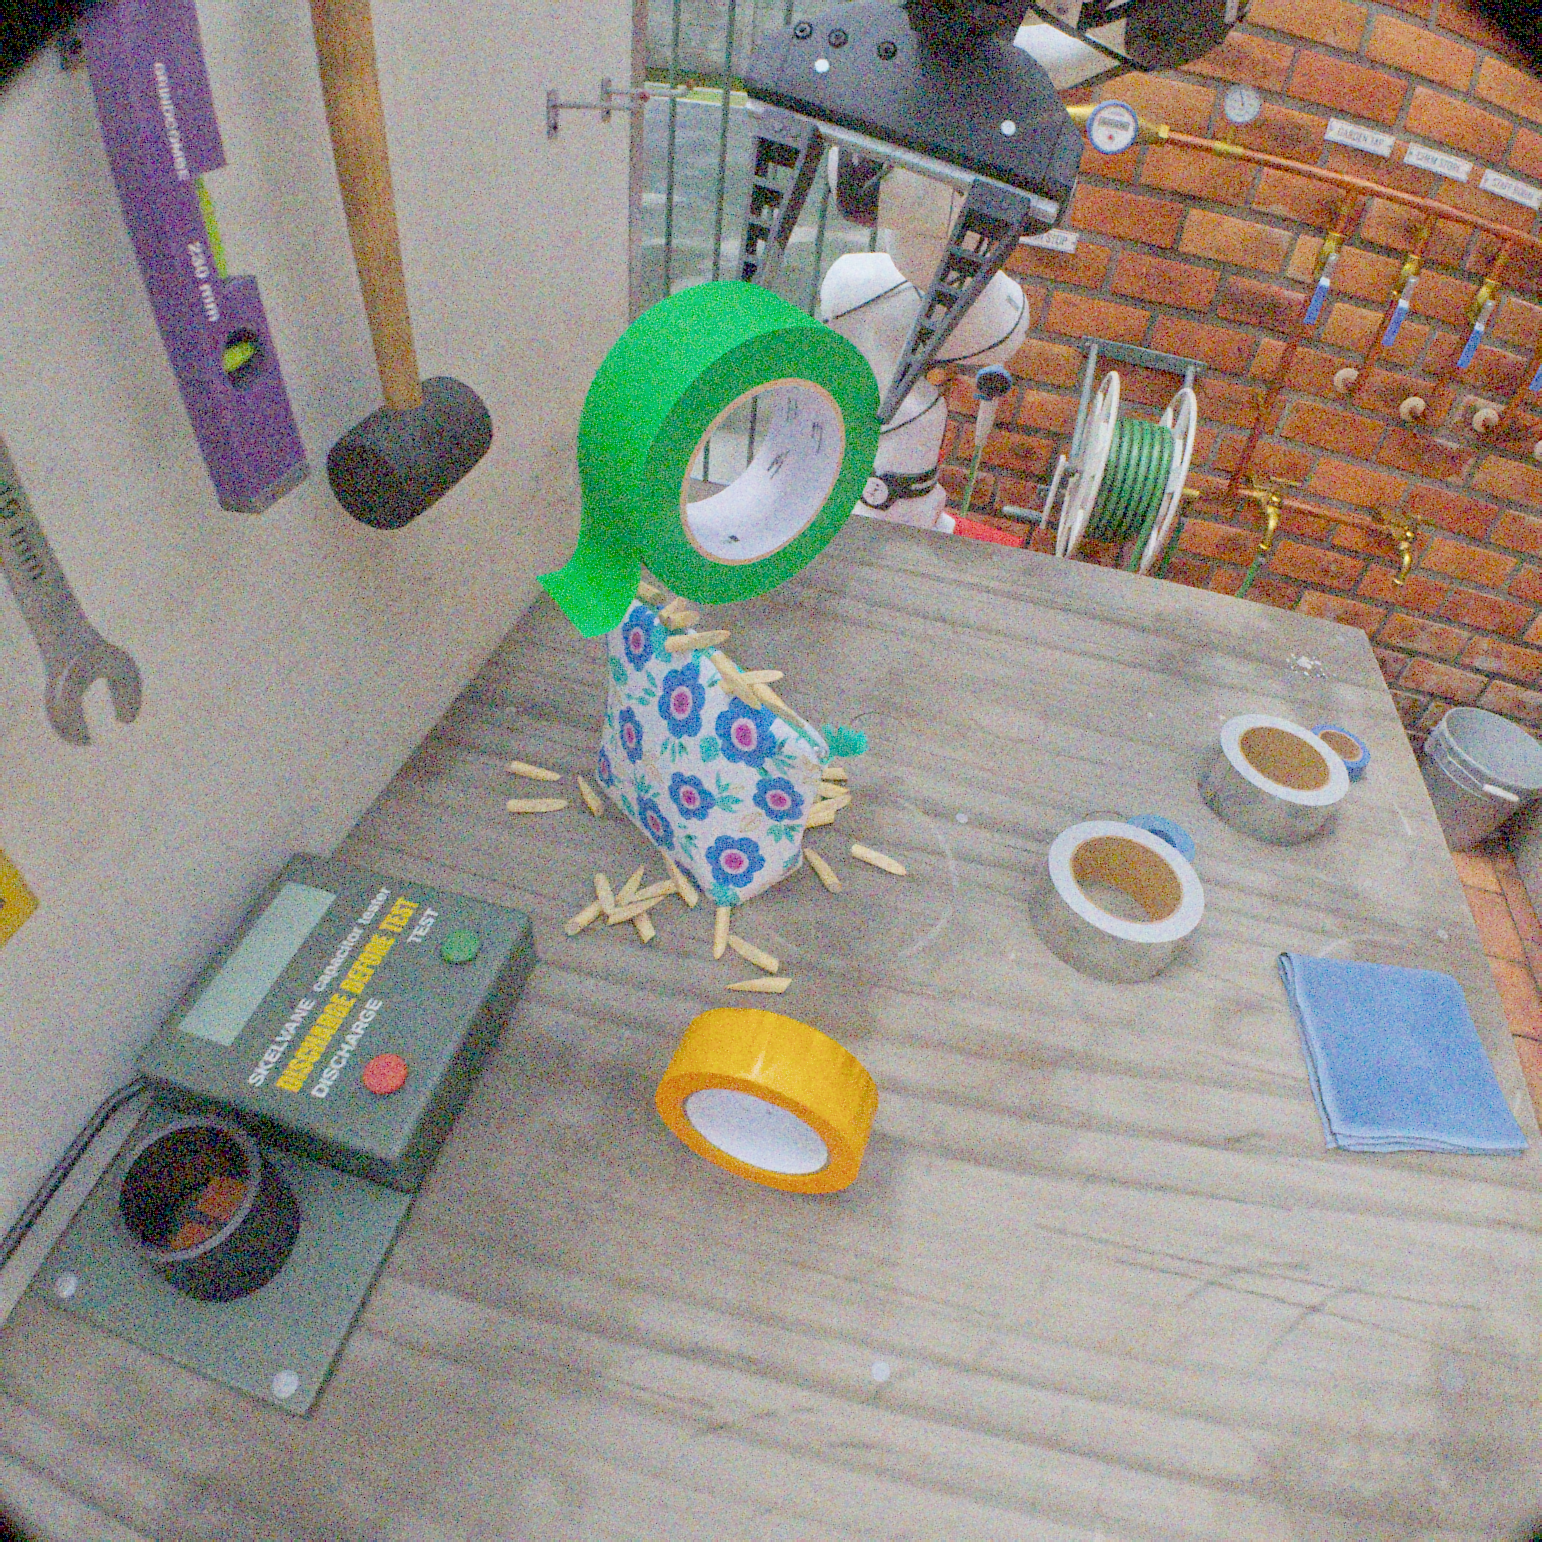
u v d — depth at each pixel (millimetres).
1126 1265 484
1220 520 2021
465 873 631
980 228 366
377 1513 370
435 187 546
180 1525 351
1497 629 2004
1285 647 945
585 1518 380
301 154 427
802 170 361
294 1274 428
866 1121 452
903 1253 480
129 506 391
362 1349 419
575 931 599
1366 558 1987
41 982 399
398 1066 465
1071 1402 433
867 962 611
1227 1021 604
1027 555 1022
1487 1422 427
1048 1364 445
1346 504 1919
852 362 361
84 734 337
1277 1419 430
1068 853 633
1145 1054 581
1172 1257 489
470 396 534
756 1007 579
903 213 769
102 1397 383
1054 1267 481
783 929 624
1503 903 1977
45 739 375
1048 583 983
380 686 644
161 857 466
